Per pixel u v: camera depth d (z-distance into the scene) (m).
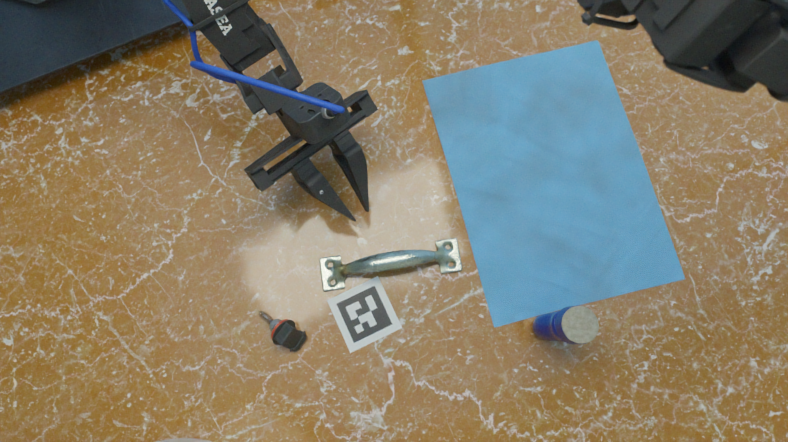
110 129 0.727
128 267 0.690
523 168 0.713
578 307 0.570
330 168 0.715
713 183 0.709
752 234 0.696
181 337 0.673
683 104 0.731
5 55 0.698
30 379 0.664
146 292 0.684
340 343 0.671
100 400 0.659
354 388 0.660
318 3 0.763
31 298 0.683
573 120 0.726
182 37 0.753
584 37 0.751
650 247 0.692
